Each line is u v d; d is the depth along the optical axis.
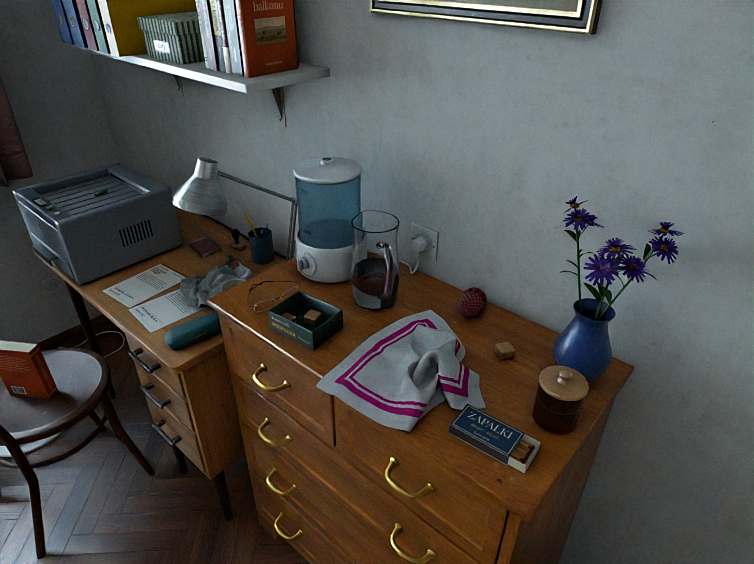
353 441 1.090
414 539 1.084
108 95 2.272
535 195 1.093
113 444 2.043
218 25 1.228
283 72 1.283
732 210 0.864
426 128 1.211
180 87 1.848
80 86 2.244
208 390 1.454
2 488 1.875
